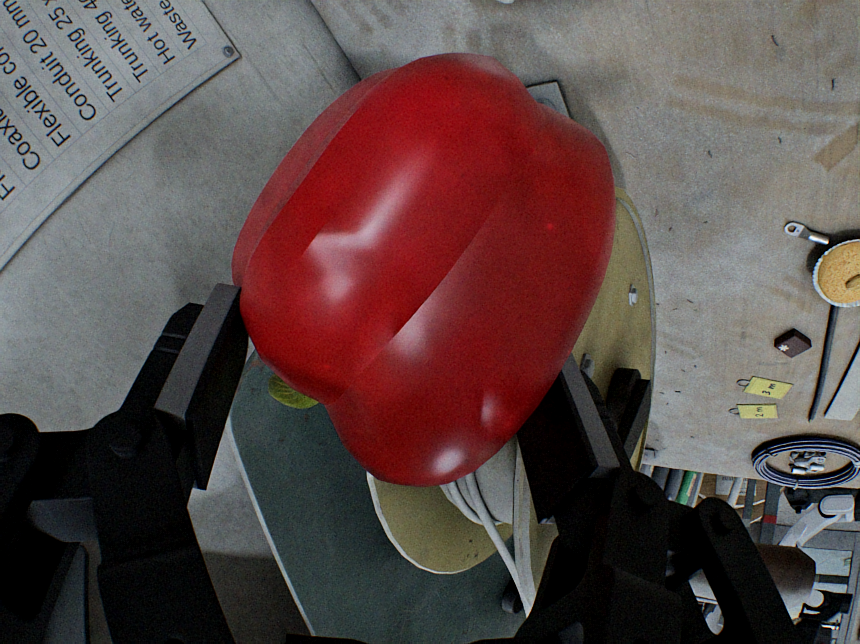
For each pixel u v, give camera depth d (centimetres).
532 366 7.6
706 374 50.5
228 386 8.4
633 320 28.5
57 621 16.9
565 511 8.2
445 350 7.3
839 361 37.9
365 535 25.2
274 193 8.4
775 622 5.2
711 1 20.9
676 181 32.8
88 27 19.2
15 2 15.0
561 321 7.7
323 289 6.7
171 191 25.6
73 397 21.1
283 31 31.1
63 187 19.8
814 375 41.5
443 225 6.8
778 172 27.5
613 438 8.8
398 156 6.5
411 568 28.9
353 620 24.3
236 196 29.5
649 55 25.8
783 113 23.9
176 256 26.3
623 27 25.1
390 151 6.5
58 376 20.4
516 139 7.0
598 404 9.7
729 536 6.7
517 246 7.2
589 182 7.5
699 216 34.2
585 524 7.5
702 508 7.1
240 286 9.5
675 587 7.4
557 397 9.2
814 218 28.5
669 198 34.3
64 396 20.6
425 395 7.4
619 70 27.7
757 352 43.4
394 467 8.2
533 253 7.2
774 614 5.4
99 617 20.6
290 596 33.5
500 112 6.7
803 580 10.6
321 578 22.4
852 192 24.9
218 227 28.6
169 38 23.6
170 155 25.3
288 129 32.6
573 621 5.4
